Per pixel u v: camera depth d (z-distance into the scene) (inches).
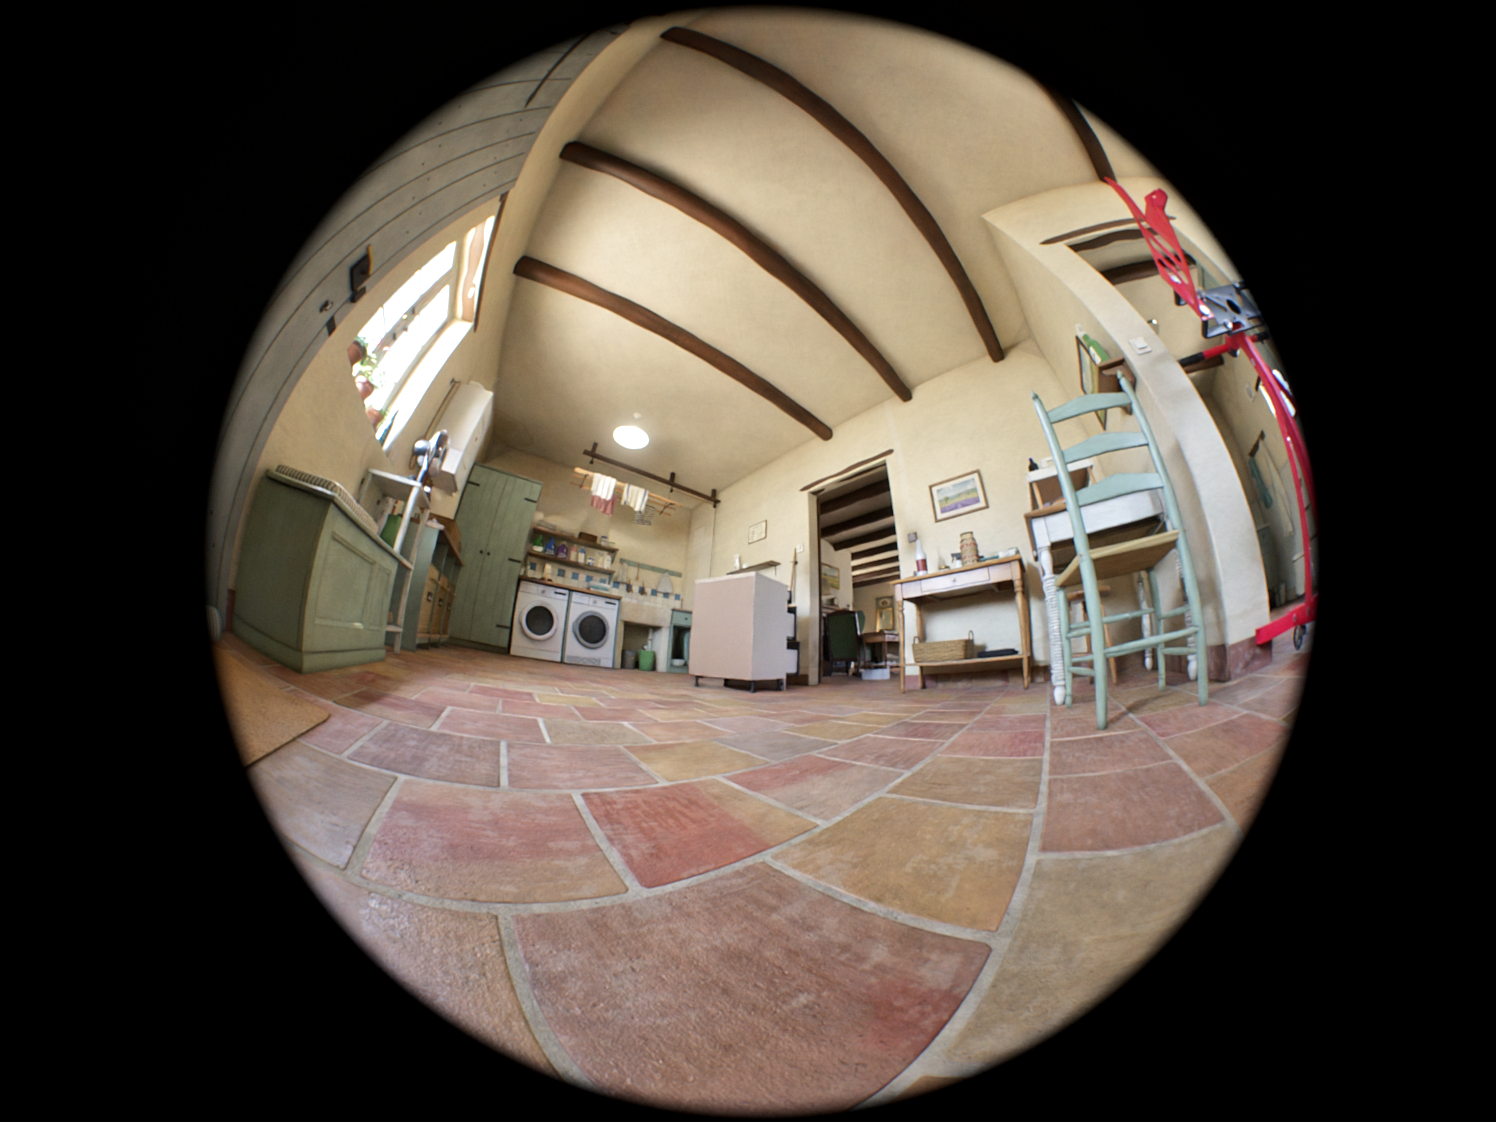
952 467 92.10
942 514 92.28
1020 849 7.24
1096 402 21.02
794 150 34.01
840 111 21.88
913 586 79.51
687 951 4.52
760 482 168.34
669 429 140.02
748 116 25.01
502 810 9.44
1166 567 27.63
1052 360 61.16
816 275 69.46
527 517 126.39
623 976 3.06
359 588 20.74
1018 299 59.82
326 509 12.03
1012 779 14.34
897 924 5.32
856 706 58.20
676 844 10.75
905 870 8.30
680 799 15.83
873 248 58.55
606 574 171.46
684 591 203.15
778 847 11.15
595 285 67.81
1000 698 47.83
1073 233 22.44
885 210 46.83
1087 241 21.33
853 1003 2.50
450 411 58.73
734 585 94.66
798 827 13.05
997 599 74.65
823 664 210.14
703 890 7.66
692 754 25.44
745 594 91.55
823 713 51.02
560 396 112.84
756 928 5.80
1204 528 14.70
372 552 23.25
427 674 31.59
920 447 102.39
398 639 36.69
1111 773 9.51
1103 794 7.97
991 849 8.04
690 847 10.65
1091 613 21.10
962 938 3.86
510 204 26.58
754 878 8.64
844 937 5.15
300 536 9.32
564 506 160.77
